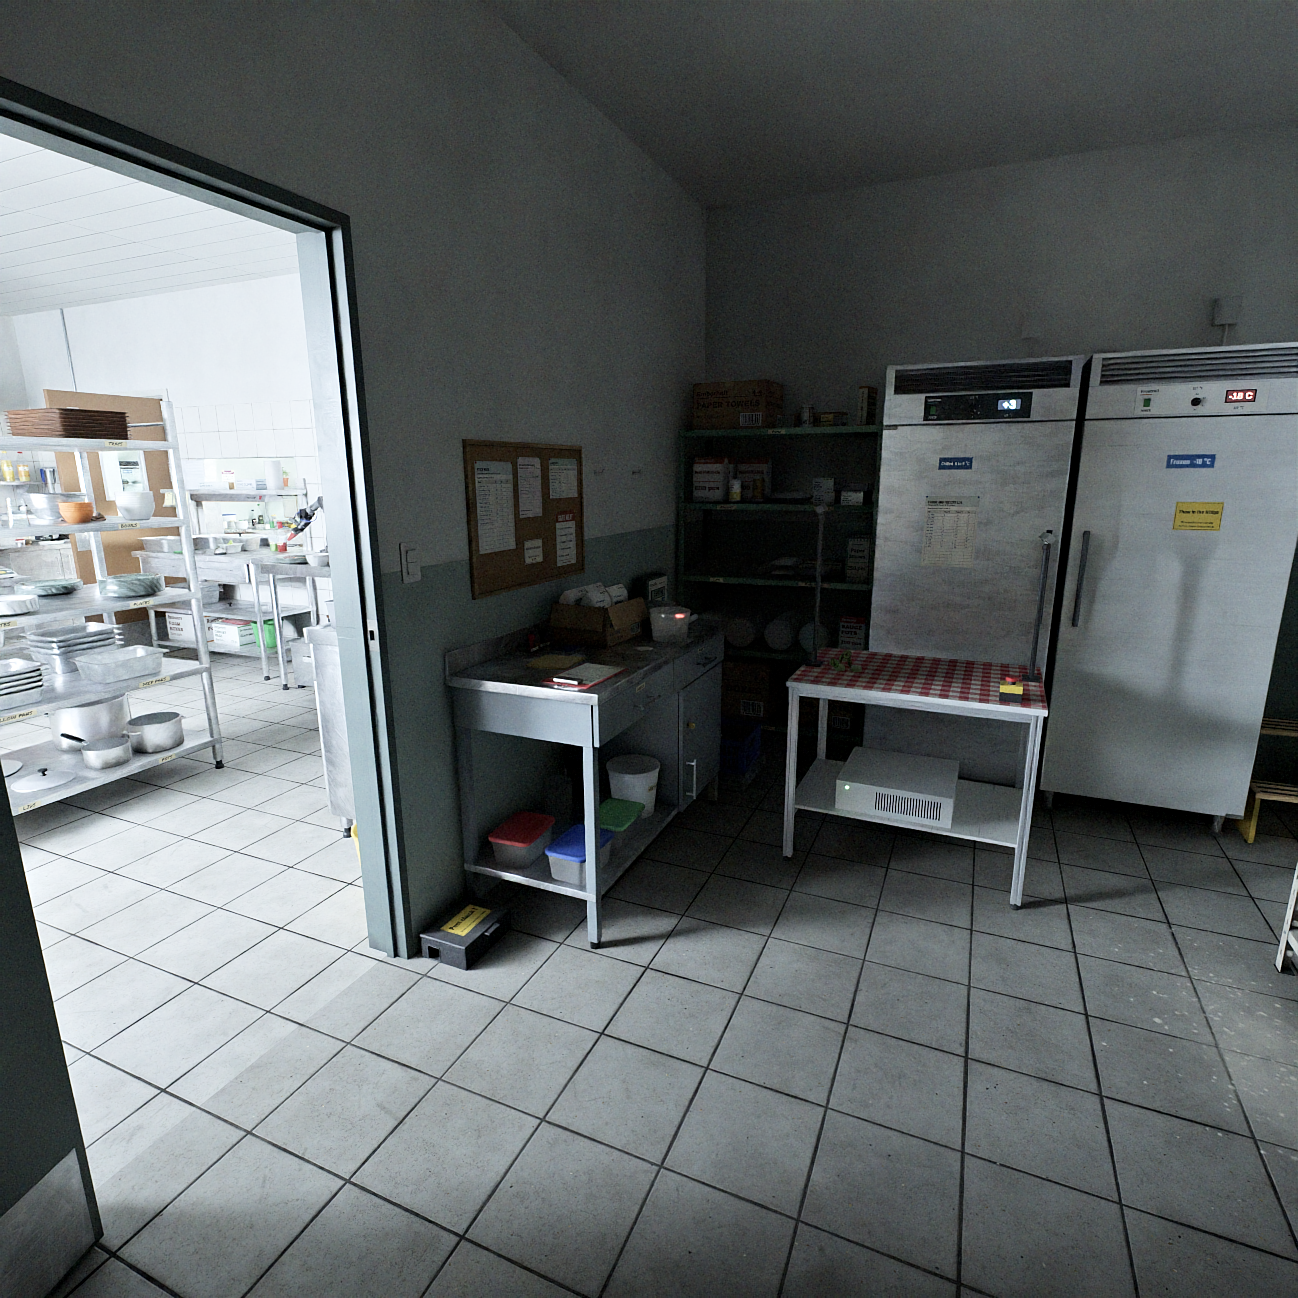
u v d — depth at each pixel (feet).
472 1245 4.788
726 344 13.586
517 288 8.314
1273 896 8.652
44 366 21.558
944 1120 5.692
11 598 10.140
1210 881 8.974
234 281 17.894
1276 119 9.925
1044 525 9.866
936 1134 5.572
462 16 7.127
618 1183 5.201
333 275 6.178
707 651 9.912
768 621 14.376
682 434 12.715
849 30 7.871
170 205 12.820
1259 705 9.329
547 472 9.143
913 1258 4.695
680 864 9.428
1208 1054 6.320
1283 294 10.364
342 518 6.700
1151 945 7.773
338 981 7.287
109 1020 6.782
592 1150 5.455
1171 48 8.239
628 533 11.482
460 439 7.650
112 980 7.319
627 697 7.701
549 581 9.487
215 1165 5.352
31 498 11.257
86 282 17.906
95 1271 4.644
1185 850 9.708
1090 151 10.887
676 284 12.314
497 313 8.025
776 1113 5.761
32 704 10.116
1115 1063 6.230
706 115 9.730
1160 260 10.827
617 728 7.545
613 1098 5.908
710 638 9.981
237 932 8.075
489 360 7.971
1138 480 9.343
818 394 13.126
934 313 12.135
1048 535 8.421
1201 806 9.820
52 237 14.516
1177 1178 5.216
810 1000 6.991
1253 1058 6.266
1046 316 11.529
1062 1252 4.726
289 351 17.759
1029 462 9.783
